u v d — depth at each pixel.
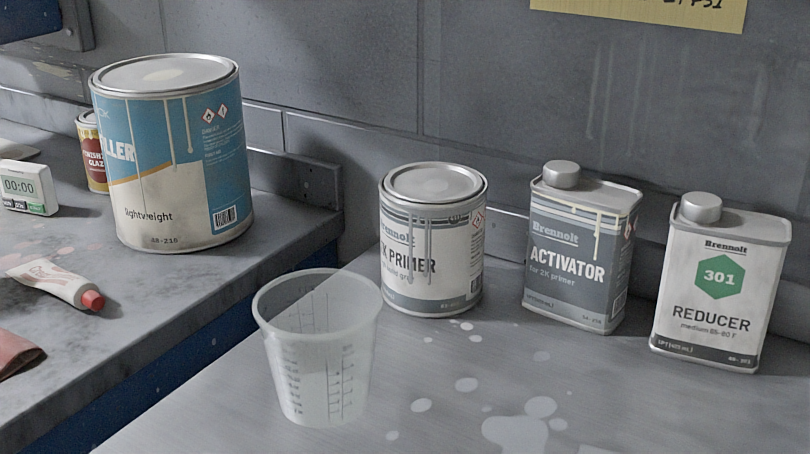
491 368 0.695
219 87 0.837
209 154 0.853
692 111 0.716
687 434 0.615
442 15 0.815
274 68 0.969
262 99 1.001
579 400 0.654
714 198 0.659
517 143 0.828
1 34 1.031
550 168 0.719
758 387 0.667
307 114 0.970
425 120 0.880
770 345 0.721
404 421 0.633
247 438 0.615
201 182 0.859
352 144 0.951
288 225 0.950
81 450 0.726
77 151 1.178
